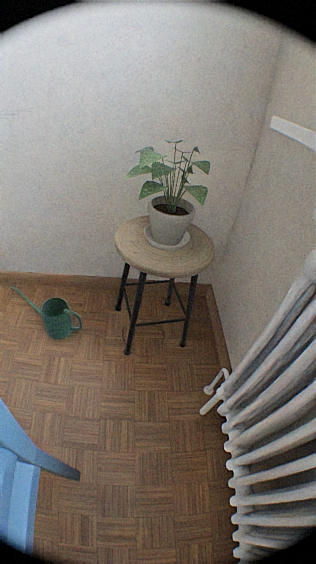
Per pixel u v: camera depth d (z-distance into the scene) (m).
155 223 0.727
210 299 1.230
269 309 0.716
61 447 0.711
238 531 0.417
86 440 0.746
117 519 0.555
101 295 1.224
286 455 0.496
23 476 0.304
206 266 0.751
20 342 0.977
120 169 0.859
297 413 0.403
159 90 0.657
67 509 0.554
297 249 0.588
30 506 0.272
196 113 0.714
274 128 0.403
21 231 1.016
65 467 0.503
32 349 0.965
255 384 0.550
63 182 0.879
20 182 0.858
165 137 0.778
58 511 0.542
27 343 0.980
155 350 1.045
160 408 0.867
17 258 1.116
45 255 1.114
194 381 0.960
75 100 0.664
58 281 1.211
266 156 0.724
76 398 0.852
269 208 0.730
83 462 0.687
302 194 0.555
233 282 1.000
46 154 0.793
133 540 0.503
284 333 0.506
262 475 0.402
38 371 0.902
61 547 0.443
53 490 0.594
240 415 0.568
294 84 0.490
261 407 0.532
